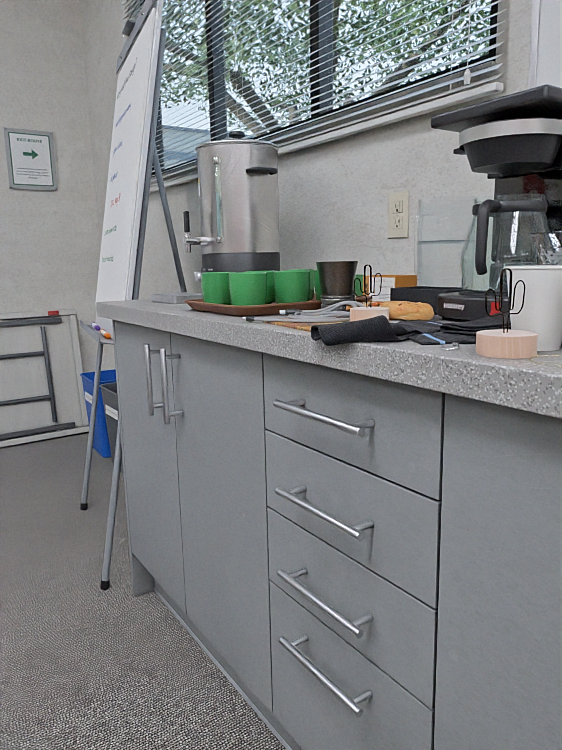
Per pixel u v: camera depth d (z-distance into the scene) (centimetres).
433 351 63.4
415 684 76.0
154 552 156.7
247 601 113.8
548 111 82.0
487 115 83.6
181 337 124.6
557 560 56.7
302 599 96.8
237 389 106.6
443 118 89.0
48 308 342.1
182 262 257.9
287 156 183.7
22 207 326.5
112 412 276.6
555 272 59.5
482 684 66.5
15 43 313.1
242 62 192.3
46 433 337.2
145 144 165.2
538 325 61.4
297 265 186.4
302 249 183.1
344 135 156.0
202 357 117.2
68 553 205.3
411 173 142.4
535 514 58.1
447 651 70.5
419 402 69.3
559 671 58.0
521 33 114.7
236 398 107.4
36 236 332.8
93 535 218.5
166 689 138.8
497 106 81.2
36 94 322.4
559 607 57.1
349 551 84.4
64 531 222.3
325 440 85.9
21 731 127.2
